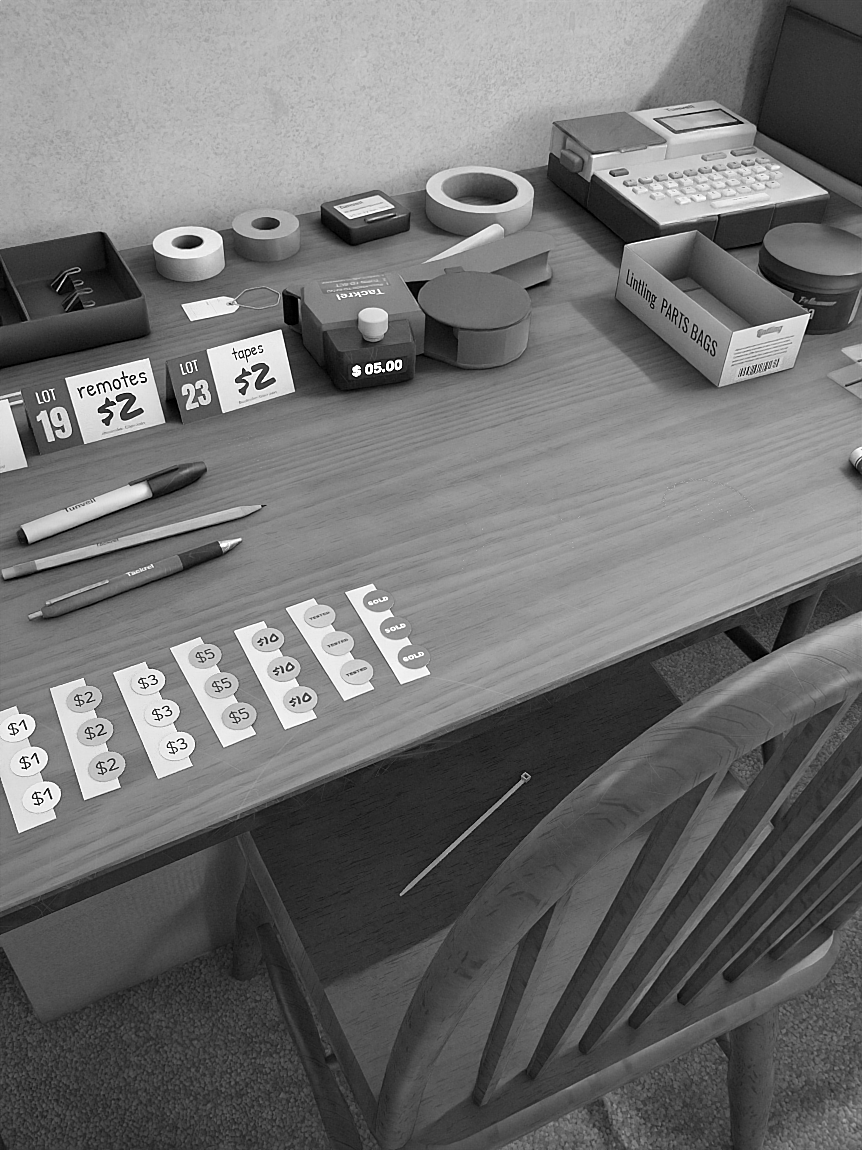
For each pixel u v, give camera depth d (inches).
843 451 30.62
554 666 24.32
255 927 43.60
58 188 36.02
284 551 26.77
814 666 13.48
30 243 36.75
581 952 31.23
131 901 43.87
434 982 18.67
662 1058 29.57
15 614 24.90
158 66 35.08
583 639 24.96
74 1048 46.23
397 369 31.74
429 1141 27.38
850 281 33.97
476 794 35.07
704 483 29.34
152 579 25.68
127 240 38.35
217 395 30.67
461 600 25.74
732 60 46.31
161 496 28.14
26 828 20.79
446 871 32.99
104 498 27.24
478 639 24.84
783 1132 44.72
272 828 33.88
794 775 16.43
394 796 34.90
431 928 31.61
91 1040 46.47
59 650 24.15
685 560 27.05
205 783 21.71
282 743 22.50
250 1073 45.74
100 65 34.21
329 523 27.60
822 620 66.51
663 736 13.89
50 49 33.22
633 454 30.17
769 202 38.64
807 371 33.60
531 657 24.49
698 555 27.20
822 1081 46.31
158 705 23.07
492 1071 24.81
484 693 23.67
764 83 48.01
